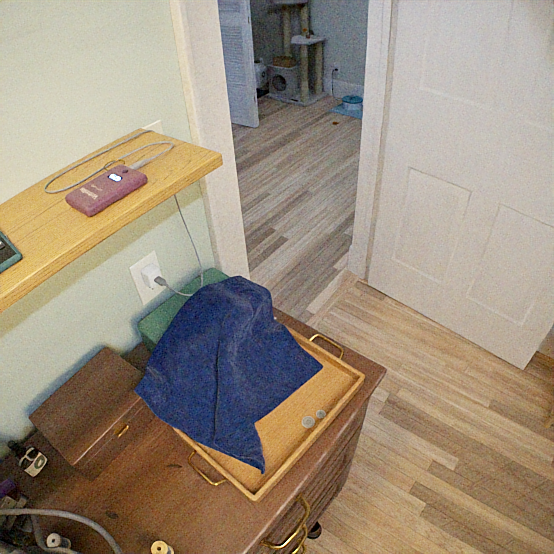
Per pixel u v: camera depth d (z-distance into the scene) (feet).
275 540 2.711
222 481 2.173
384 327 6.545
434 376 5.831
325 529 4.422
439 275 5.958
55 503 2.139
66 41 1.738
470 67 3.954
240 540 2.005
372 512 4.525
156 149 2.091
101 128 2.132
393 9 4.237
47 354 2.453
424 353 6.135
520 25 3.325
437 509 4.465
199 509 2.135
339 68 13.070
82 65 1.868
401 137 5.100
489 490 4.546
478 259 5.299
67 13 1.669
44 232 1.624
